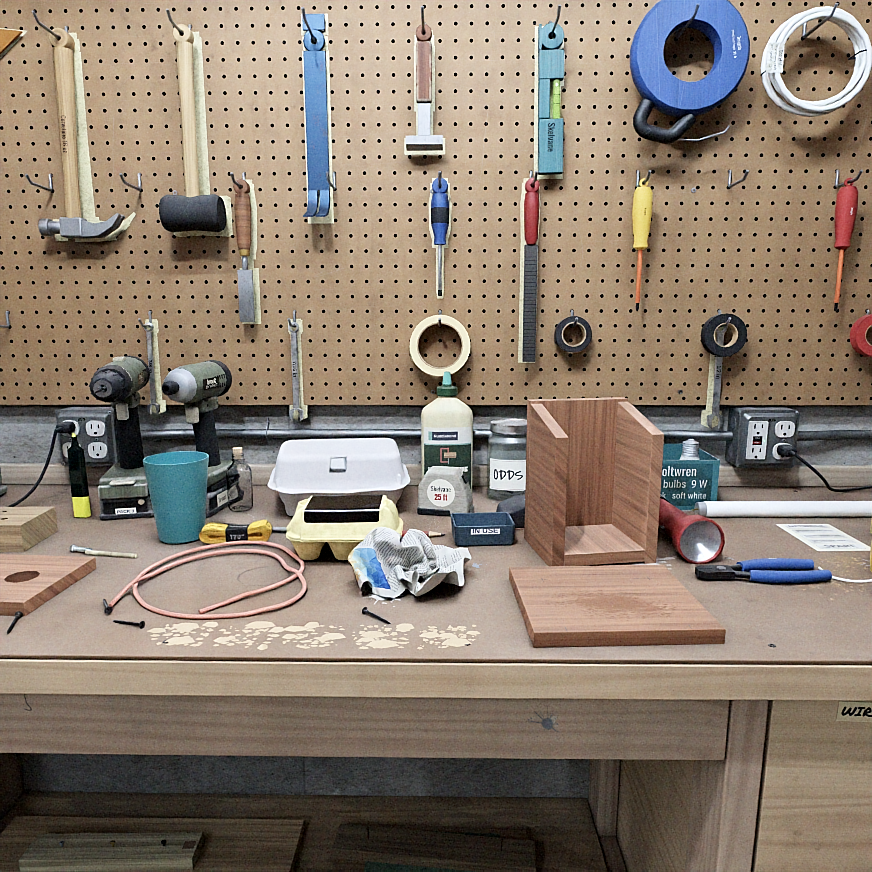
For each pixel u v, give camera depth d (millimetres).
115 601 791
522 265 1216
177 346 1255
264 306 1238
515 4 1136
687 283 1217
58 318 1249
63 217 1176
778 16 1133
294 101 1171
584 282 1220
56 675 684
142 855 1234
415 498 1219
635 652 684
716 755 727
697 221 1197
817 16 1065
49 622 750
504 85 1160
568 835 1339
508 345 1244
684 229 1200
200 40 1155
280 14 1145
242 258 1195
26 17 1153
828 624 742
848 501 1108
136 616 764
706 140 1171
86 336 1254
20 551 961
